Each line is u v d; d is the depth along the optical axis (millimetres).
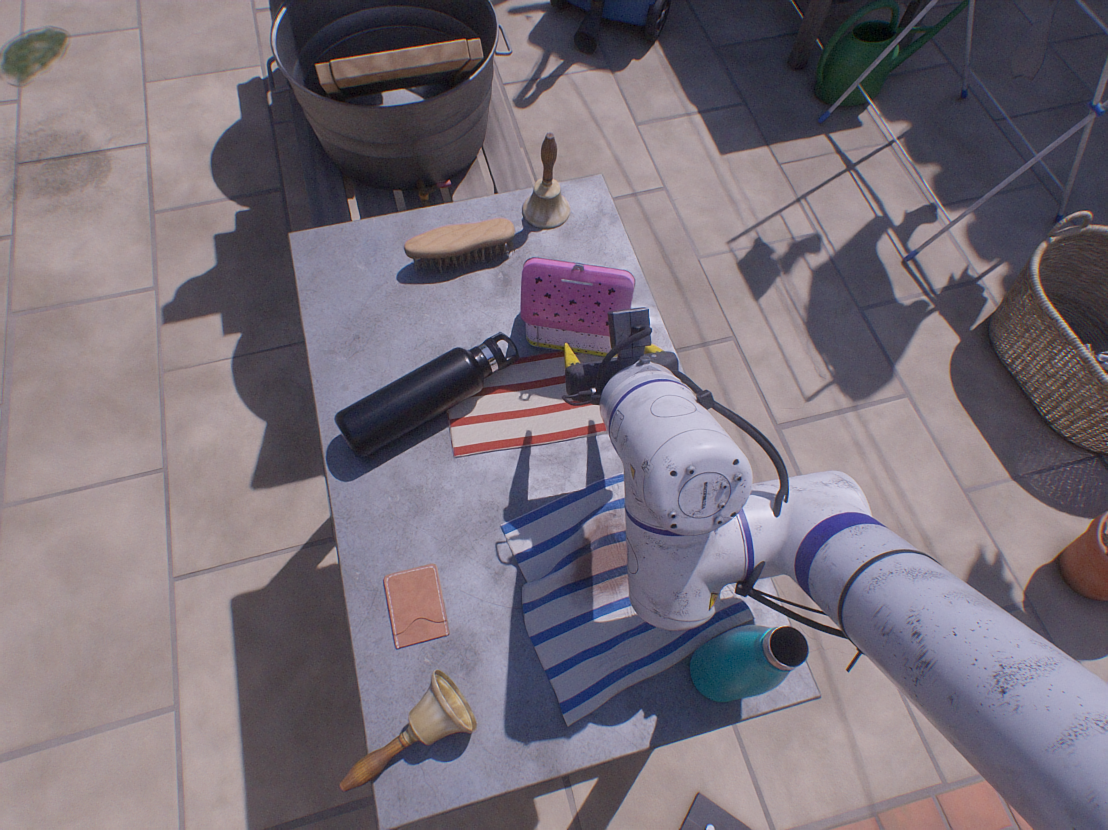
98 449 1896
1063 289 2118
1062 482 1907
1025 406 2006
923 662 513
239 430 1927
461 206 1217
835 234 2268
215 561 1769
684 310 2129
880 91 2559
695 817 1533
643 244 2238
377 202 1689
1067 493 1893
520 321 1116
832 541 651
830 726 1630
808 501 717
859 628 586
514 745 850
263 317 2089
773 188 2351
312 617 1714
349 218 1665
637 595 760
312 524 1815
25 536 1790
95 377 1991
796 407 1991
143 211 2256
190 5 2692
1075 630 1737
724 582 737
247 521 1815
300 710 1624
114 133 2397
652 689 880
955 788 1584
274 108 2469
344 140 1569
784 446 1941
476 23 1681
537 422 1037
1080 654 1713
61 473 1865
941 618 522
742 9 2747
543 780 835
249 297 2120
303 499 1844
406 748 846
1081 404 1838
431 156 1615
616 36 2668
